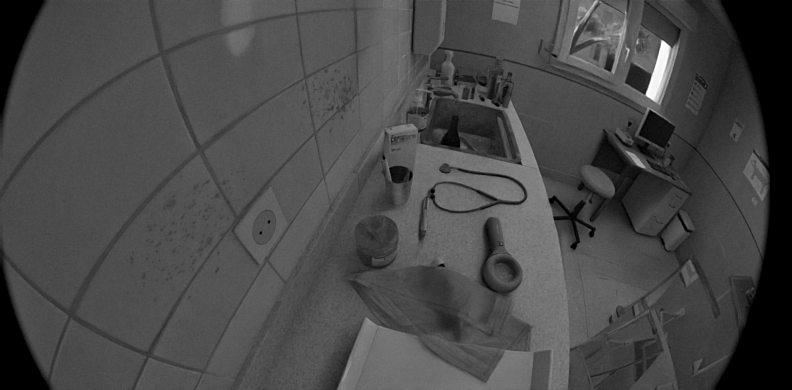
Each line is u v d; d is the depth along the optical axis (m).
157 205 0.138
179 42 0.117
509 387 0.253
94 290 0.069
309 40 0.291
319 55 0.328
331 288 0.450
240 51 0.186
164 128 0.132
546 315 0.374
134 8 0.063
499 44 1.469
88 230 0.071
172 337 0.144
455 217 0.586
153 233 0.135
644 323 0.605
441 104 1.204
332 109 0.420
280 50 0.243
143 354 0.103
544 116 1.715
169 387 0.120
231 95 0.196
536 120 1.772
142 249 0.123
